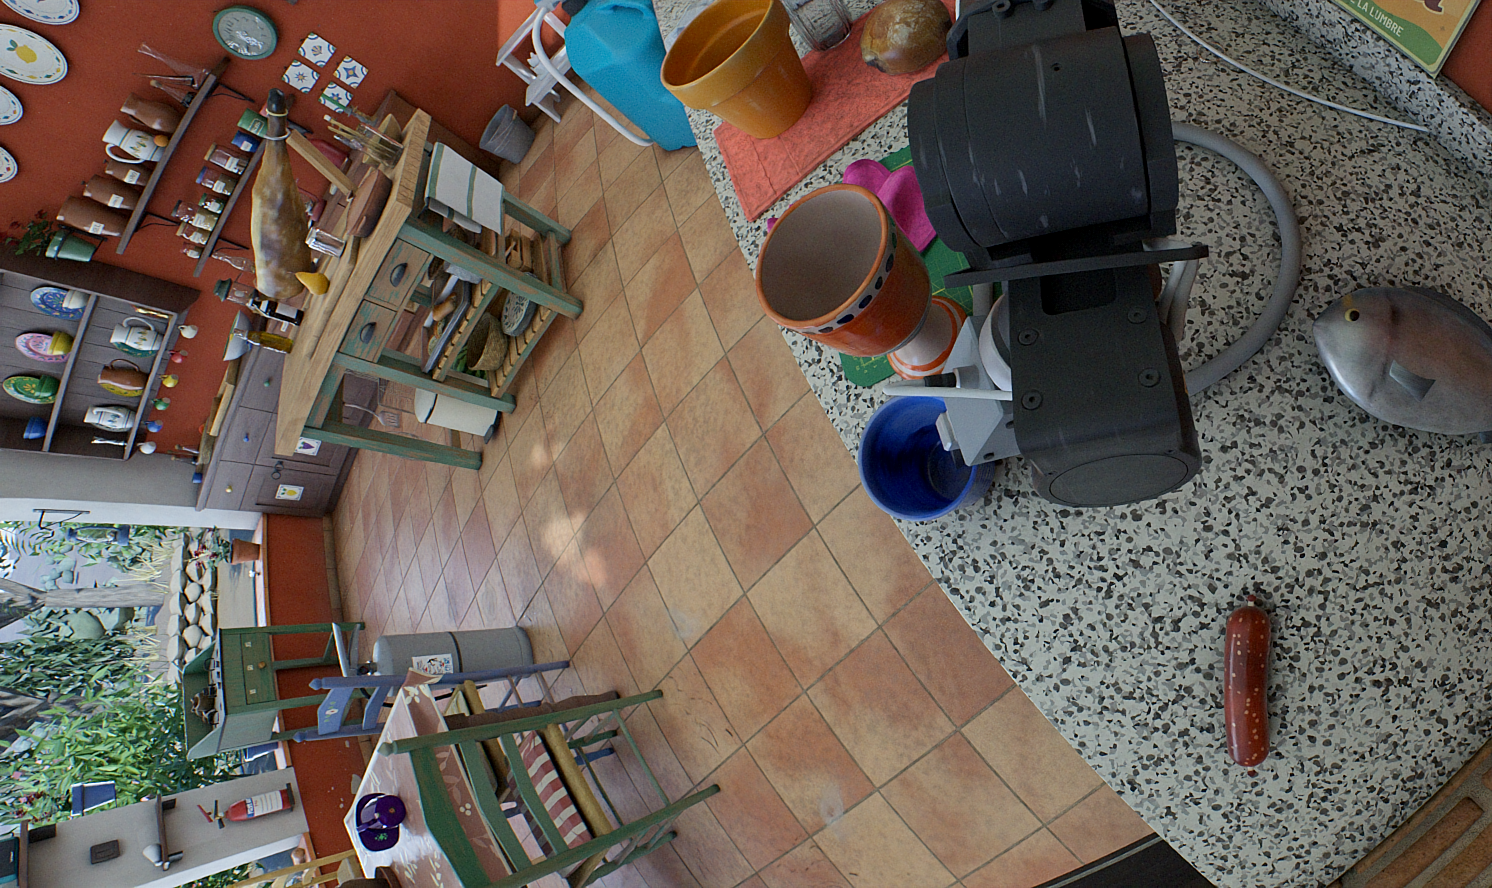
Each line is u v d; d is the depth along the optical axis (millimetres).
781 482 1302
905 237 297
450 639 795
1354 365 376
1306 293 439
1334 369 383
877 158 473
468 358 1128
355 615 1003
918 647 1213
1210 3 519
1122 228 177
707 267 1458
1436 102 444
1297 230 436
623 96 1229
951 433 292
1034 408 154
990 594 384
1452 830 301
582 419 1334
